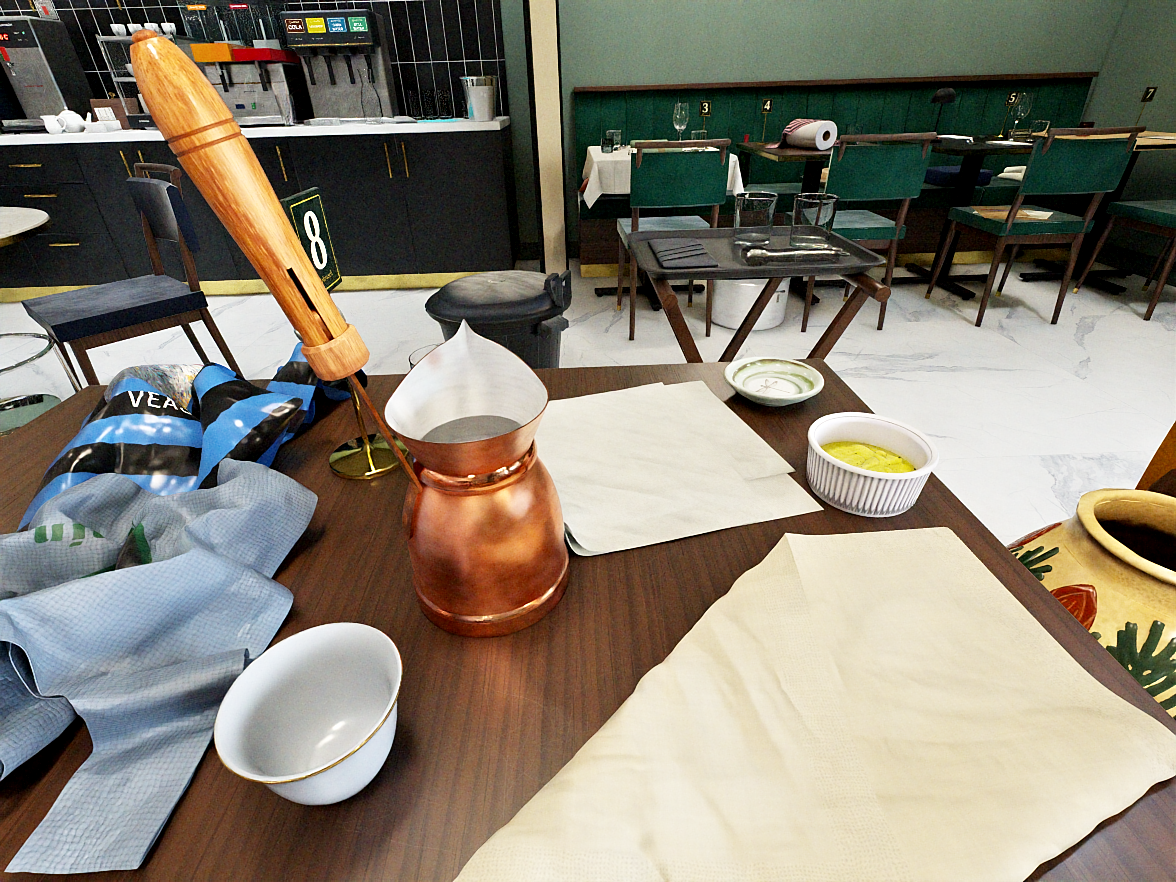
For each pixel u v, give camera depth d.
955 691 0.293
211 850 0.241
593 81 3.516
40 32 3.058
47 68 3.102
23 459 0.514
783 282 2.677
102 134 2.971
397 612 0.350
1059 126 3.670
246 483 0.366
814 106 3.580
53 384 2.445
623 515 0.420
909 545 0.388
